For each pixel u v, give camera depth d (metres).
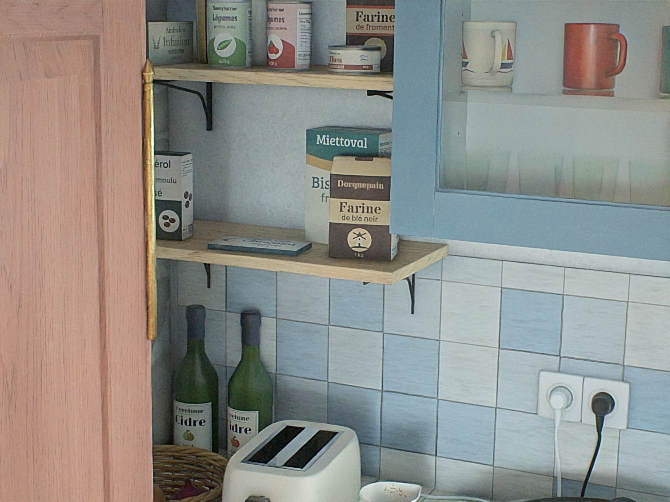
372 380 2.277
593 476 2.132
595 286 2.071
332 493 1.858
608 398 2.077
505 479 2.202
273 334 2.347
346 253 2.028
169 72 2.048
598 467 2.126
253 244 2.089
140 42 1.404
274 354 2.354
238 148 2.320
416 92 1.820
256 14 2.129
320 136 2.131
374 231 2.010
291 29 1.986
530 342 2.136
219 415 2.431
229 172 2.337
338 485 1.883
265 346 2.359
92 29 1.320
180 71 2.039
